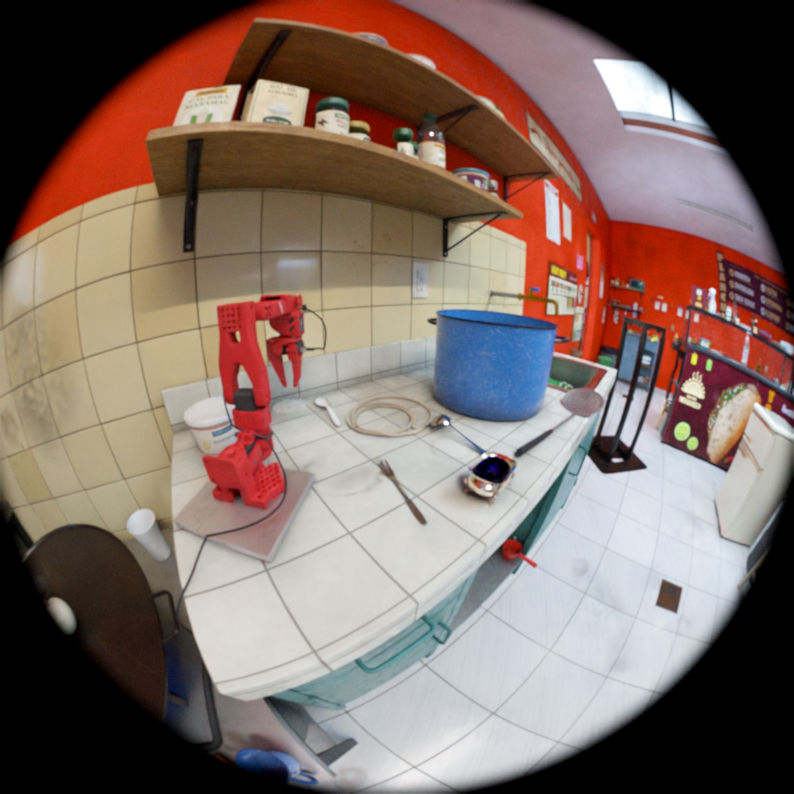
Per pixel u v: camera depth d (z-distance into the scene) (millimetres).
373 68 318
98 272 283
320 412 602
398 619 198
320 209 568
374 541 287
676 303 2421
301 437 501
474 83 667
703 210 967
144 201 300
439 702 449
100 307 311
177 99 197
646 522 1023
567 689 355
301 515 319
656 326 1322
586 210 1924
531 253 1281
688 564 591
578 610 697
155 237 352
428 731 327
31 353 176
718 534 595
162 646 140
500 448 469
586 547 1011
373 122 542
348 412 594
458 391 584
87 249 240
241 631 156
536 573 943
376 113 532
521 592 865
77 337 283
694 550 643
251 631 160
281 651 147
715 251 1443
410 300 838
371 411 612
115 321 346
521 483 375
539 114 1045
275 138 262
